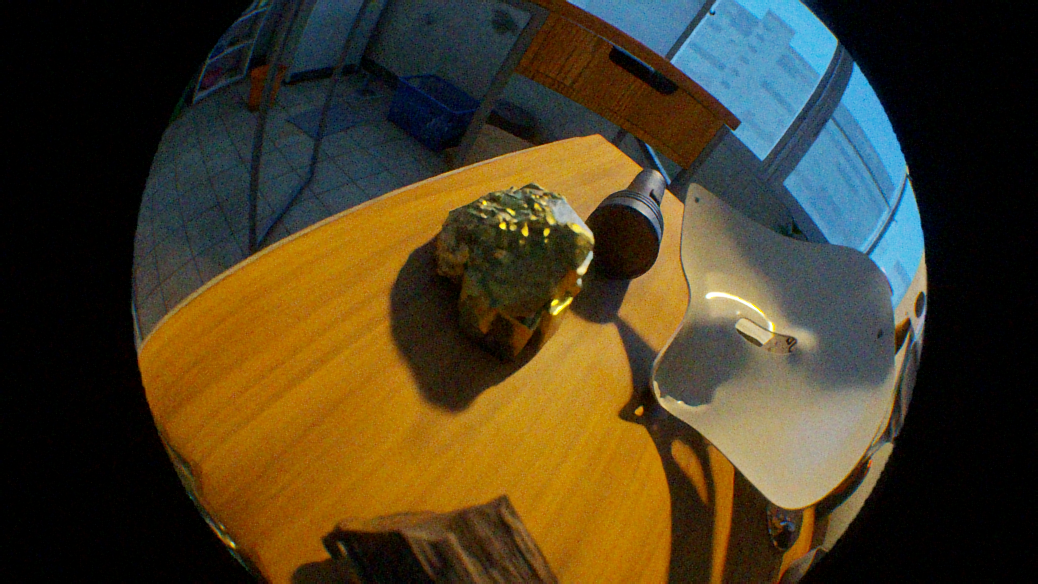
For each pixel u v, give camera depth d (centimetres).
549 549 10.3
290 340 10.7
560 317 15.3
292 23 49.9
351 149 155.3
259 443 8.0
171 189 83.0
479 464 11.4
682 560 11.6
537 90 176.4
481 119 72.0
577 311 18.8
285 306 11.3
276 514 6.8
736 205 154.5
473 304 13.9
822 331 14.7
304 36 143.0
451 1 168.7
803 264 17.8
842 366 12.5
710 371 16.3
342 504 8.3
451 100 201.6
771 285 18.7
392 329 13.2
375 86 208.3
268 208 111.3
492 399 13.4
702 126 69.7
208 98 121.5
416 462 10.5
